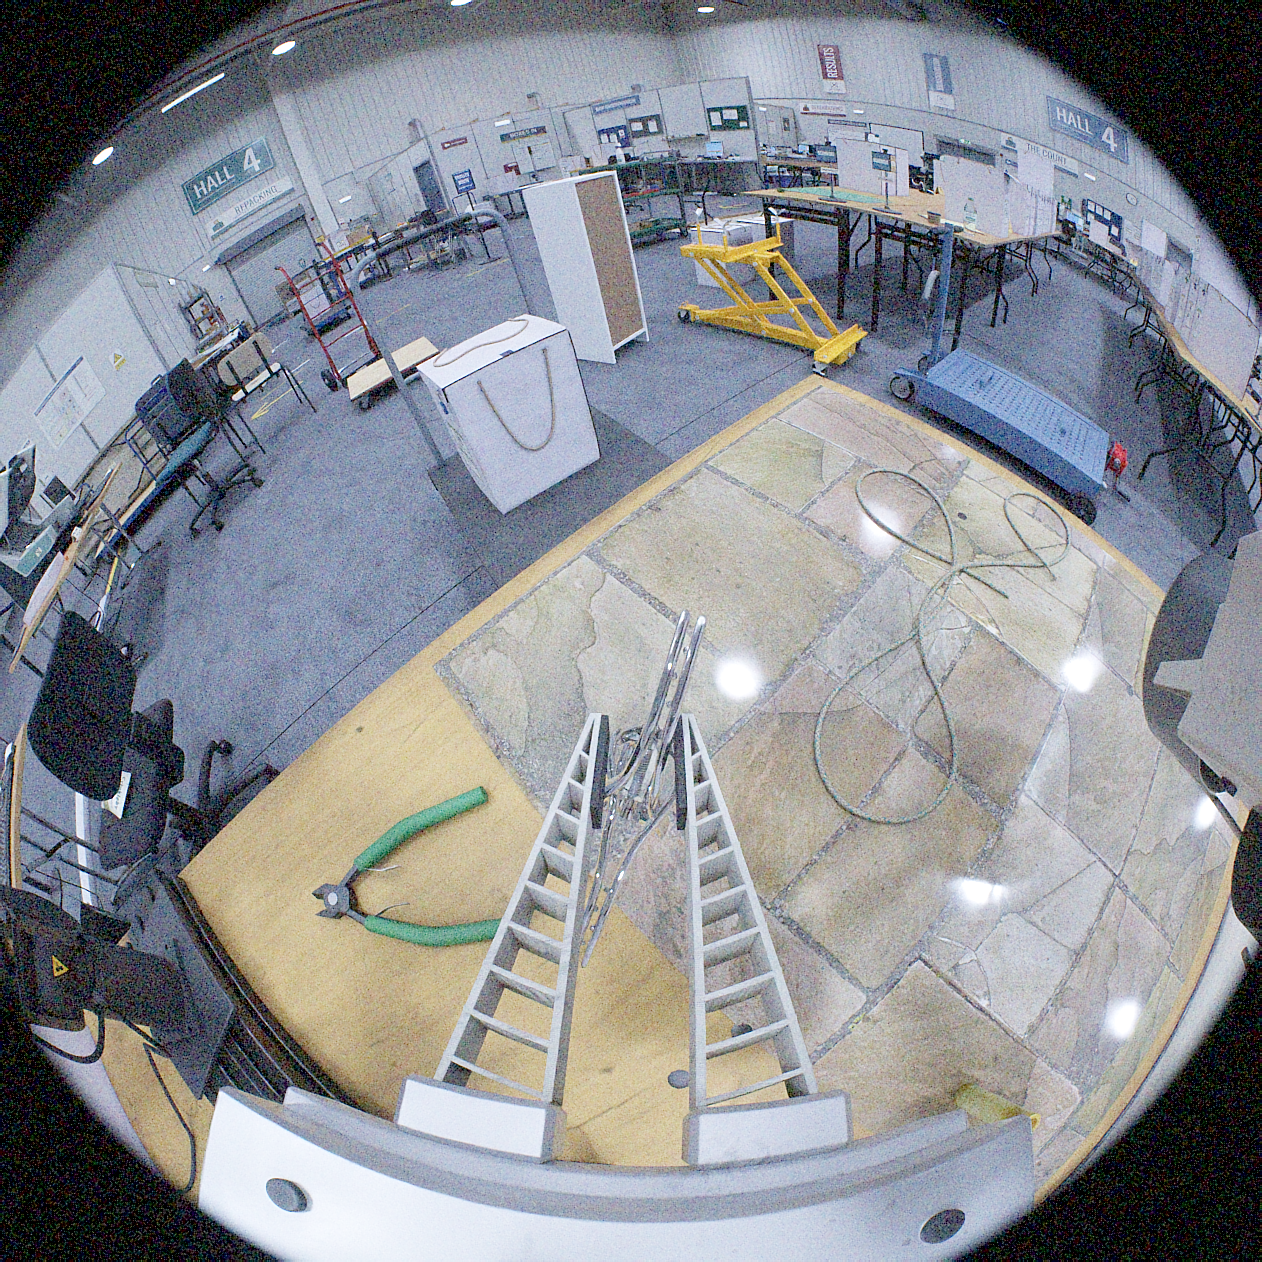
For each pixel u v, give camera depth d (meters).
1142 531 1.076
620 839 0.262
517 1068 0.190
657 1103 0.169
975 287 2.537
